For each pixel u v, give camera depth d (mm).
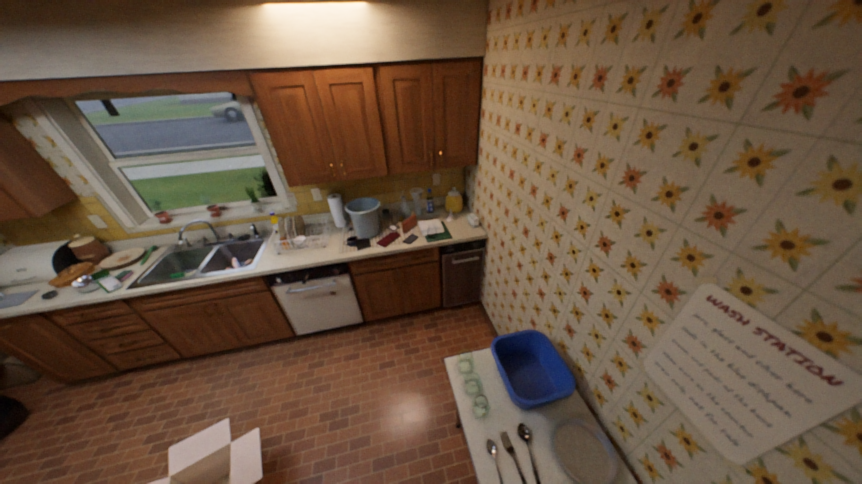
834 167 484
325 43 1544
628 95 839
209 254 2164
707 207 682
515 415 1248
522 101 1418
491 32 1624
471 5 1591
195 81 1540
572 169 1134
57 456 1858
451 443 1812
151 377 2302
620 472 1066
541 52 1207
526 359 1468
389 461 1746
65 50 1347
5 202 1653
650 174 811
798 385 573
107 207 2069
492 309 2431
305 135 1799
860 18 437
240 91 1608
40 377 2351
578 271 1201
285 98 1661
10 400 1996
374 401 2056
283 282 2082
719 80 620
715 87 629
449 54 1705
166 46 1414
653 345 896
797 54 505
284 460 1777
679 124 714
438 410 1984
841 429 527
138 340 2112
